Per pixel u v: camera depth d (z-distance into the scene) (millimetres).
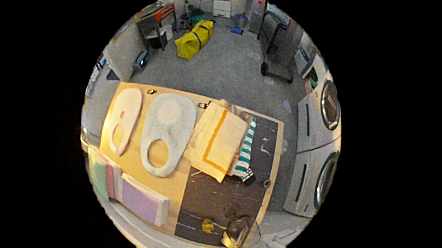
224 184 412
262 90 1513
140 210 332
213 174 409
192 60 1623
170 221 372
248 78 1552
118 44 884
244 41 1759
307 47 1367
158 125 459
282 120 1419
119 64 1179
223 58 1633
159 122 462
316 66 983
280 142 447
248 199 397
